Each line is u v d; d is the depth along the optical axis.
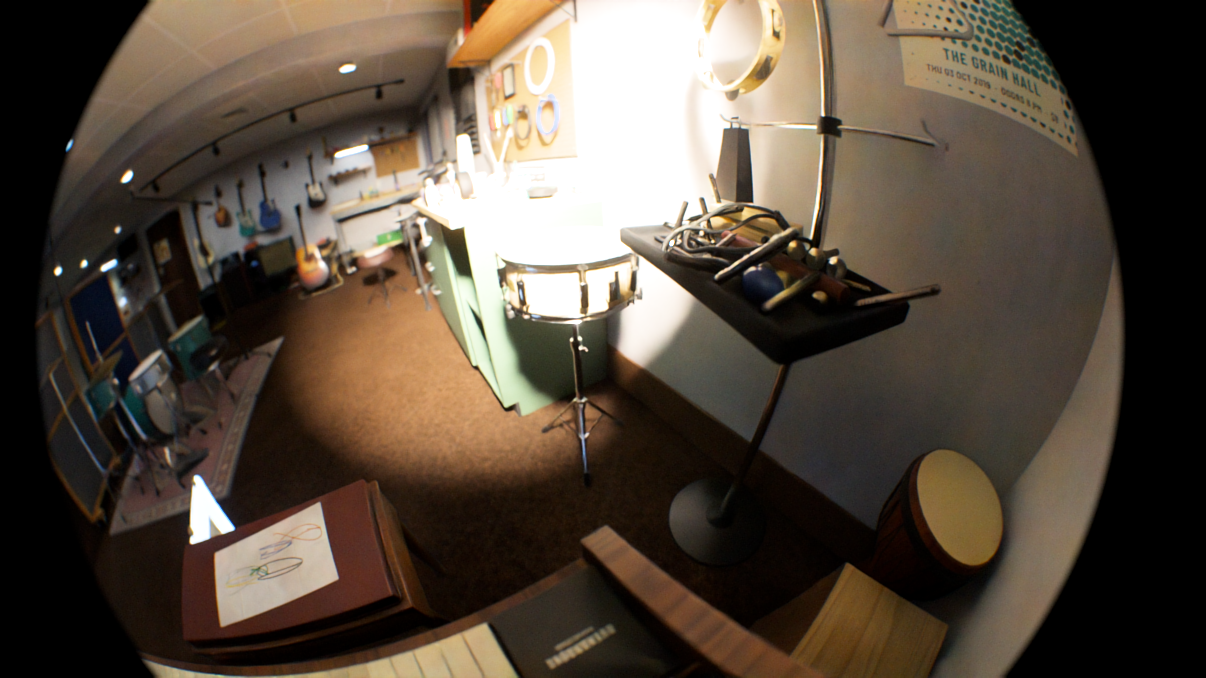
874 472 0.581
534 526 0.956
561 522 0.967
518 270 0.742
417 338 2.077
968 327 0.330
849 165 0.467
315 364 1.854
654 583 0.179
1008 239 0.205
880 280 0.495
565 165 1.233
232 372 1.779
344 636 0.306
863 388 0.588
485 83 1.702
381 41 1.256
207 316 2.758
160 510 0.552
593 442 1.265
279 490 0.963
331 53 1.123
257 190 2.966
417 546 0.673
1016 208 0.167
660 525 0.929
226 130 1.535
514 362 1.273
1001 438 0.255
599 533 0.244
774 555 0.762
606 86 0.948
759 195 0.686
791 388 0.780
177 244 2.793
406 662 0.143
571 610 0.193
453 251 1.302
